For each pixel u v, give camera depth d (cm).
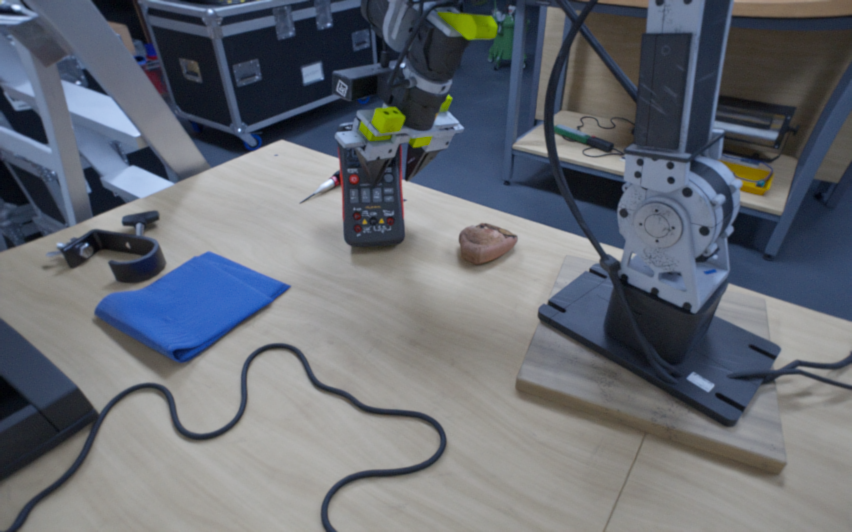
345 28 315.7
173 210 78.5
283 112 297.5
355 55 330.2
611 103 273.2
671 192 42.3
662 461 43.7
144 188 114.7
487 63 444.6
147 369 52.3
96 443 45.3
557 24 269.1
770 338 55.8
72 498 41.4
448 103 67.1
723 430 44.1
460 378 51.1
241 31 259.2
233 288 61.9
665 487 41.8
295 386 50.5
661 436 45.5
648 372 48.1
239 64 264.1
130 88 77.0
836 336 56.0
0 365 46.4
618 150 233.4
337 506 40.6
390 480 42.4
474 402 48.7
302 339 55.8
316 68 307.6
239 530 39.1
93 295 62.0
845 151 226.7
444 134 67.1
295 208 79.1
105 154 118.3
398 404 48.6
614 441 45.3
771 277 196.6
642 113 40.7
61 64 149.9
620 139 250.5
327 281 64.1
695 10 35.5
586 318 54.2
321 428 46.5
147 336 52.7
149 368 52.4
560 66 48.0
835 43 212.5
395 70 53.7
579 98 281.7
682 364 48.9
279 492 41.6
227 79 261.5
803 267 201.8
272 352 54.2
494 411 47.9
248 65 270.3
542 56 282.0
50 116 72.5
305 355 53.8
